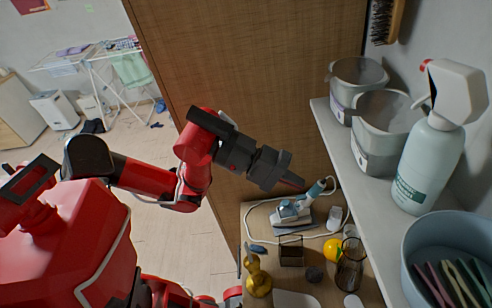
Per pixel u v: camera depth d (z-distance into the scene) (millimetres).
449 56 401
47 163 436
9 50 3062
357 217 432
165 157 2704
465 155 397
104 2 2771
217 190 1071
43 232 460
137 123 3281
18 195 392
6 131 3089
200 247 1894
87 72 3280
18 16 2829
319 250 896
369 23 655
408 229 331
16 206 397
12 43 3011
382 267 369
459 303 317
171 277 1764
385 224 415
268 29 657
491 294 315
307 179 1050
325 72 742
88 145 629
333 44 689
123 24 2924
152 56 689
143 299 748
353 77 541
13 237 460
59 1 2748
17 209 398
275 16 637
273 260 896
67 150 596
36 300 402
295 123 860
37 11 2802
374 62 572
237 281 1677
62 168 658
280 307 771
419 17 458
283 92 780
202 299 1008
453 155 322
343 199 1028
